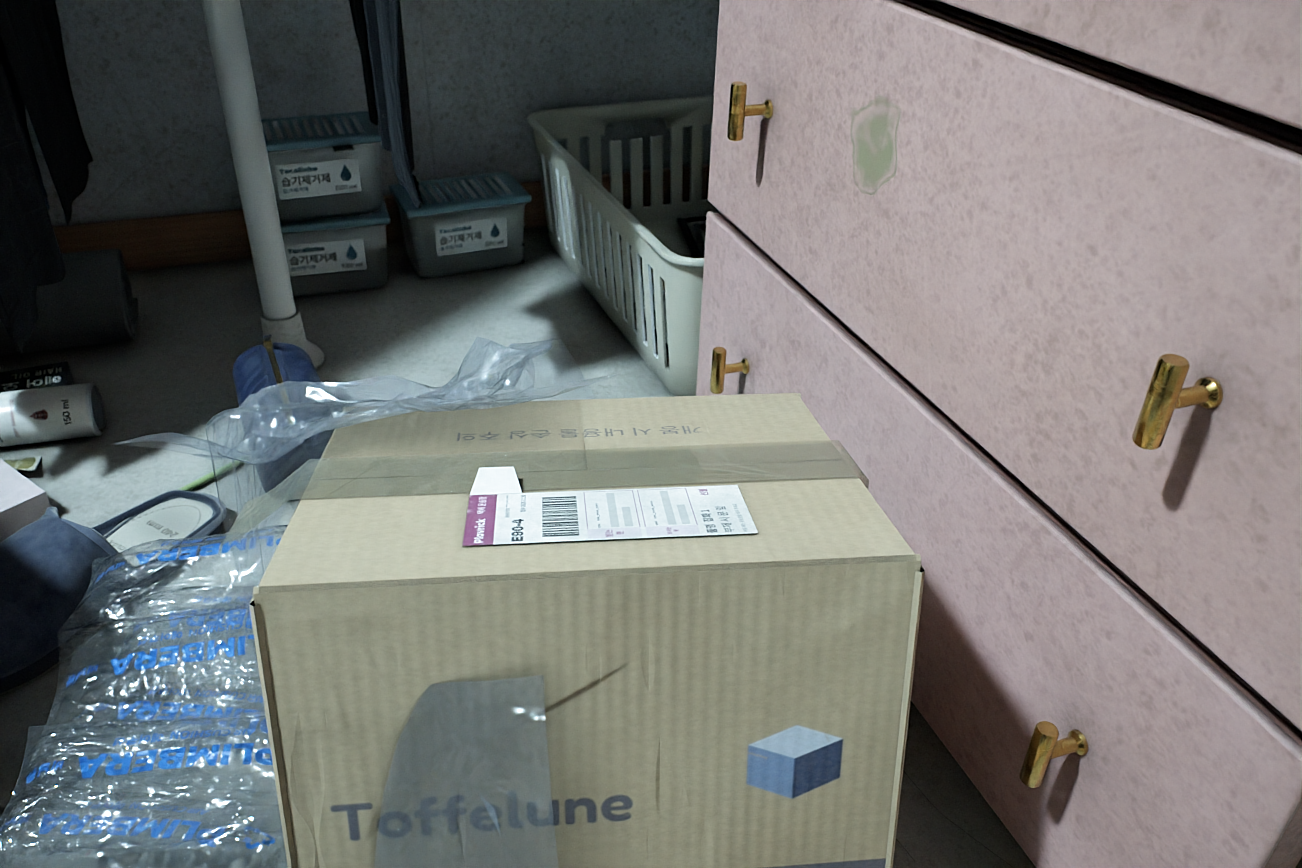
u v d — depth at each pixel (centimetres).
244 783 67.6
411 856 45.6
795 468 51.6
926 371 59.8
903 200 59.1
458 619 41.7
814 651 44.1
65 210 104.5
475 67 132.9
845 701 45.2
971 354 55.6
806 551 43.4
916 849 65.0
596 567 42.0
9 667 72.5
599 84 139.7
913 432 62.2
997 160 51.0
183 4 118.2
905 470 63.8
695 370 105.5
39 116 99.8
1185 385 42.6
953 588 61.0
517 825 45.6
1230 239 39.4
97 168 123.8
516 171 142.0
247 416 90.4
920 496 62.7
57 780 67.5
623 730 44.4
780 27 69.2
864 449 68.1
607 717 44.1
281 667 41.6
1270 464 39.5
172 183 127.5
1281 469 39.1
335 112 129.8
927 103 55.5
